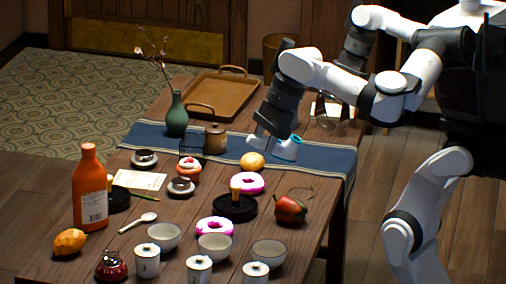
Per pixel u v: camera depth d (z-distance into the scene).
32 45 6.446
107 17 6.277
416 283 3.661
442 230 4.812
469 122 3.343
